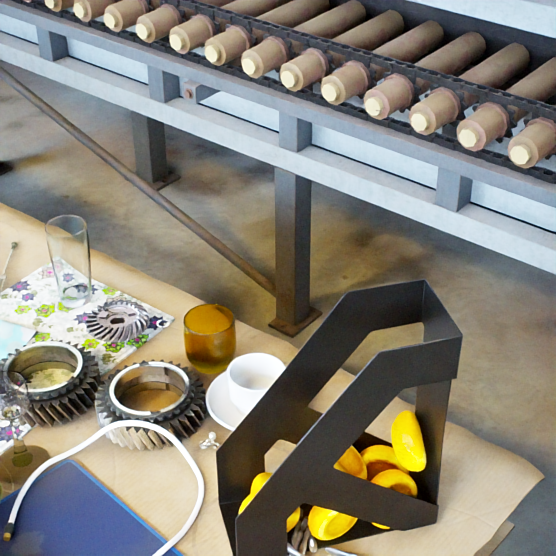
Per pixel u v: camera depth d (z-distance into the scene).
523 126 2.078
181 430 1.396
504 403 2.596
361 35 2.085
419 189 2.383
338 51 1.959
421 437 1.254
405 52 2.035
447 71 1.983
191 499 1.325
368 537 1.272
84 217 3.345
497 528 1.303
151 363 1.474
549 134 1.726
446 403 1.176
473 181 2.304
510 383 2.659
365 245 3.199
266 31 2.054
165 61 2.258
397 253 3.162
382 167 2.458
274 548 1.222
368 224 3.301
